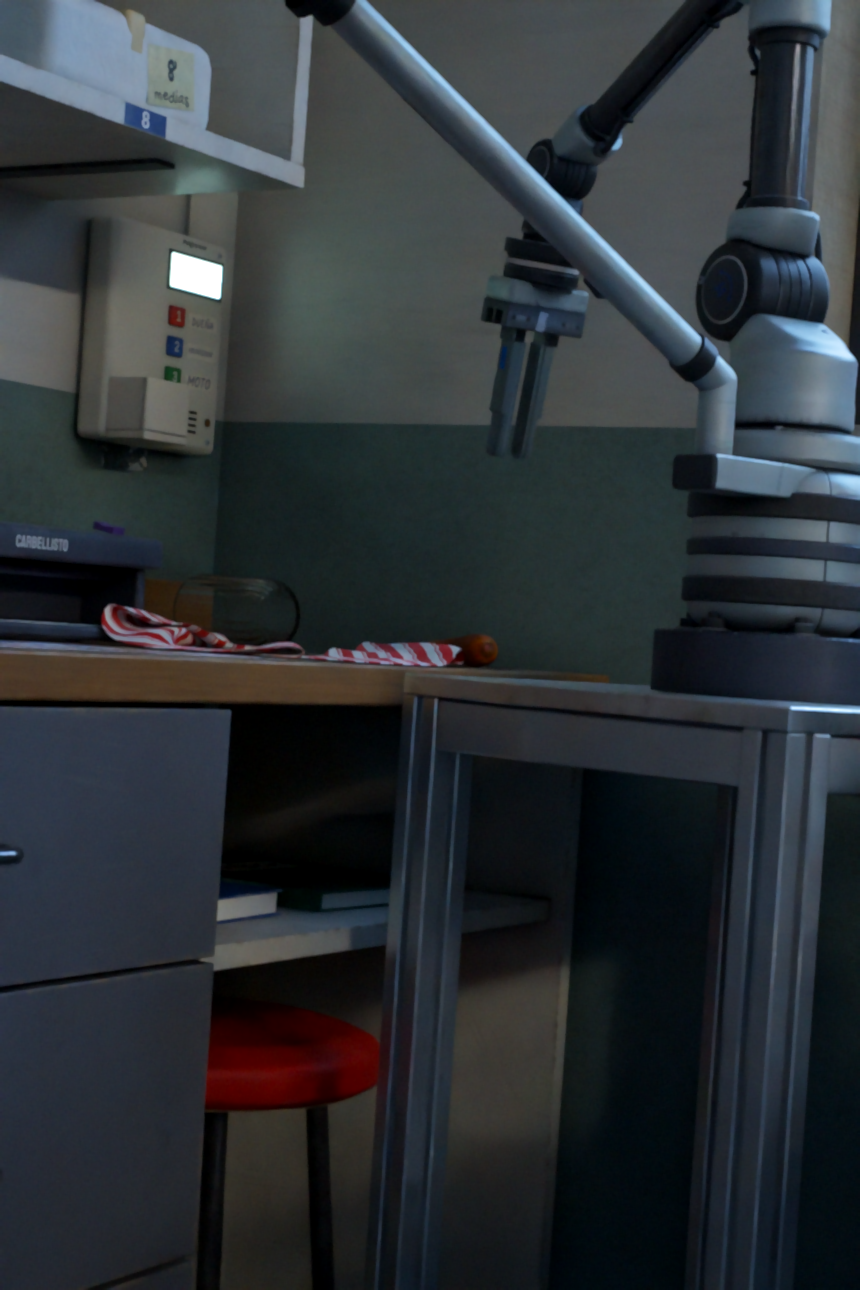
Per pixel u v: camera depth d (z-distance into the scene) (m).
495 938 2.080
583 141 1.900
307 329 2.247
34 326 2.048
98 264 2.087
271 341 2.269
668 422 2.050
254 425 2.276
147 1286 1.526
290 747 2.198
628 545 2.066
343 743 2.168
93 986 1.459
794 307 1.704
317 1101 1.800
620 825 2.062
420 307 2.183
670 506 2.046
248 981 2.214
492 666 2.133
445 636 2.159
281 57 1.909
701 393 1.603
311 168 2.250
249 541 2.275
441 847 1.708
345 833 2.164
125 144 1.783
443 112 1.442
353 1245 2.146
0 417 2.018
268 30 1.916
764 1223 1.441
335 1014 2.163
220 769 1.561
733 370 1.692
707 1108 1.936
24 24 1.681
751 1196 1.440
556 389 2.107
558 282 1.943
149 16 1.980
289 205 2.262
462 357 2.158
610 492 2.077
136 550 1.845
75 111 1.678
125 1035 1.490
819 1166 1.959
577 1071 2.077
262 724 2.215
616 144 1.915
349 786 2.163
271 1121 2.196
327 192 2.240
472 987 2.090
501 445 1.981
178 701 1.514
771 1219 1.445
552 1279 2.083
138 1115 1.506
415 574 2.178
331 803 2.172
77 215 2.089
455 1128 2.095
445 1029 1.719
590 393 2.090
